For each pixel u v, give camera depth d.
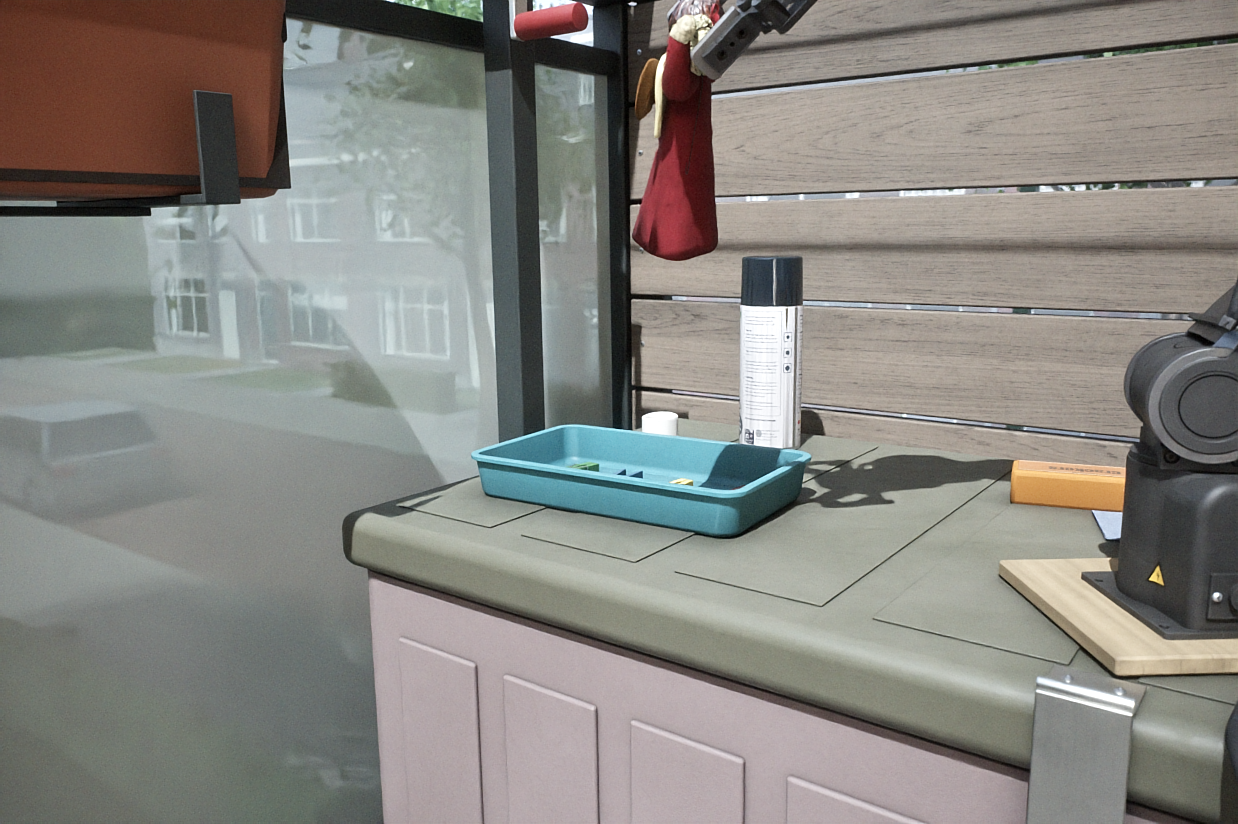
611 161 1.290
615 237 1.305
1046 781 0.487
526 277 1.077
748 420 1.018
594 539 0.736
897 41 1.046
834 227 1.121
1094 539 0.719
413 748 0.820
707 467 0.893
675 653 0.625
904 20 1.038
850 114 1.090
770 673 0.582
